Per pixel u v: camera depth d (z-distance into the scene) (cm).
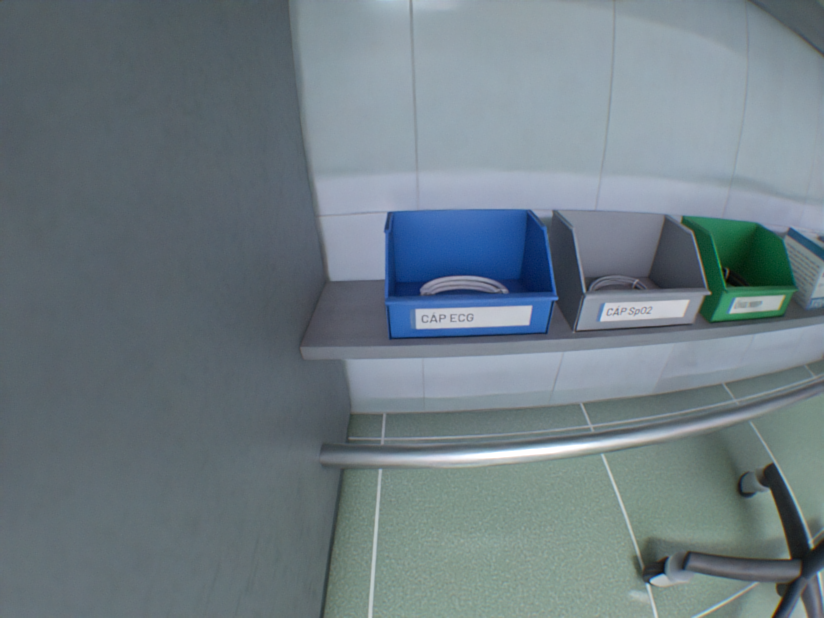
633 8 30.7
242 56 22.3
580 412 65.0
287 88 32.3
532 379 63.4
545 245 35.8
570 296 37.3
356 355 37.3
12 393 6.8
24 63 5.7
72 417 9.5
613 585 36.7
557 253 40.7
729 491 43.9
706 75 33.8
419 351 36.9
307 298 40.3
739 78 32.8
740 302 34.3
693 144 39.4
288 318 34.0
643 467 52.5
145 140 13.7
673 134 39.0
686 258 36.8
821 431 45.5
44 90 7.2
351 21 33.9
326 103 39.1
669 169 41.8
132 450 12.5
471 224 42.1
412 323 36.2
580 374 62.8
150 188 14.5
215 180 20.6
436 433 63.7
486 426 64.3
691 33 31.0
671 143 39.7
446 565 43.1
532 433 62.0
